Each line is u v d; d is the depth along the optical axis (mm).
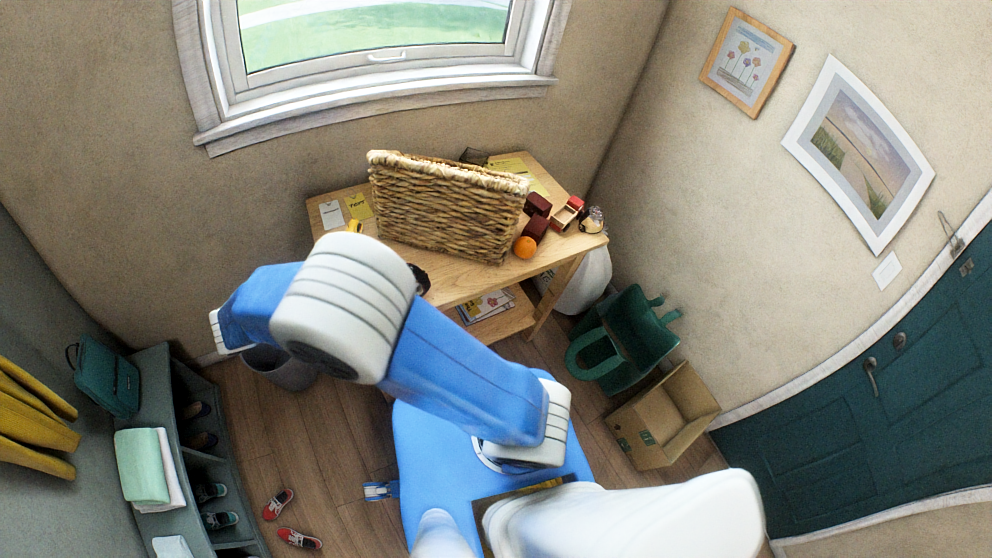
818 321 778
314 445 1082
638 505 184
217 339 390
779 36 601
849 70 430
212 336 1059
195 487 731
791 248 840
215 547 474
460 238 773
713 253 1144
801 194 760
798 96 652
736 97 845
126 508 323
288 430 1090
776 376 963
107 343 643
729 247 1072
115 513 254
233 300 284
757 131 835
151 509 392
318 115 713
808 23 488
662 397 1442
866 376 575
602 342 1400
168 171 562
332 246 229
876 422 490
